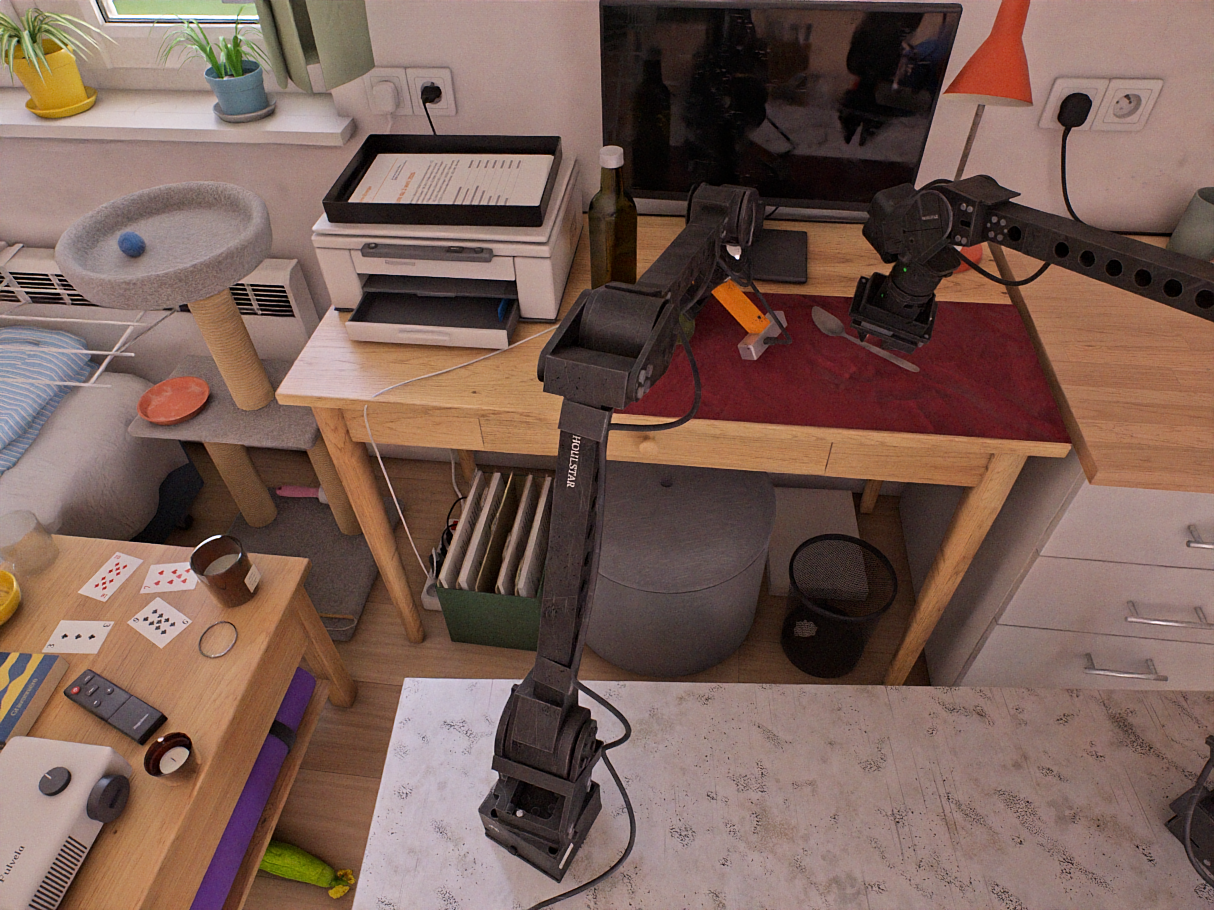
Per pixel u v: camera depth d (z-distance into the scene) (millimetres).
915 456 1104
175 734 1098
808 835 826
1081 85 1225
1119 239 712
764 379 1118
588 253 1376
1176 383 1085
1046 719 907
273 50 1125
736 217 965
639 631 1483
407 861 821
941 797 849
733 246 1041
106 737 1098
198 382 1571
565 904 788
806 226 1417
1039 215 774
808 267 1322
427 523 1918
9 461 1459
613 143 1249
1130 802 839
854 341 1169
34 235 1722
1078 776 860
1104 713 910
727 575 1377
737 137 1206
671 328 674
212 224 1325
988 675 1388
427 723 928
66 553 1334
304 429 1484
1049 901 776
